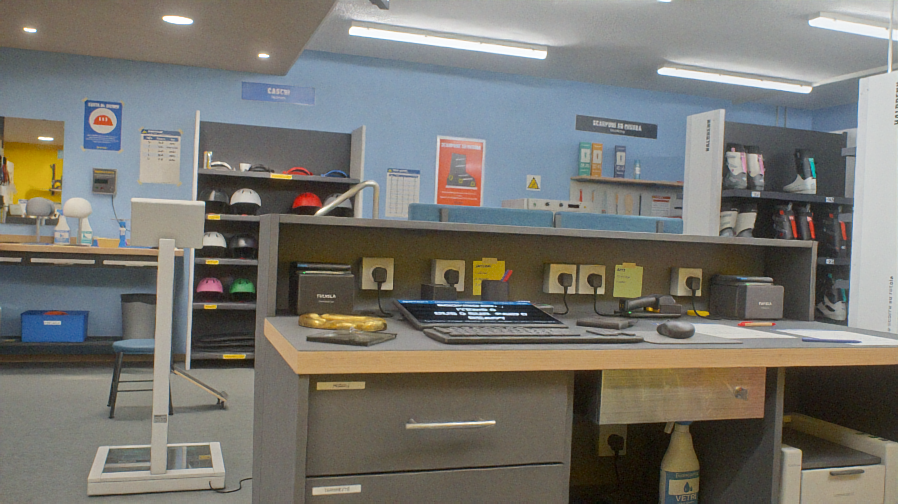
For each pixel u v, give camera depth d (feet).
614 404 5.147
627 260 7.756
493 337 4.992
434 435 4.758
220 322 21.035
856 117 25.524
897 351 5.813
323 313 6.182
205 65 20.514
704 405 5.377
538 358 4.856
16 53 19.327
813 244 7.679
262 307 6.293
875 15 16.295
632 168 25.063
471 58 21.884
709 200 18.165
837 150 19.842
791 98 25.471
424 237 7.071
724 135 18.713
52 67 19.597
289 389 4.698
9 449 11.997
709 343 5.481
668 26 17.848
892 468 6.304
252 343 20.233
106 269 20.117
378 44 20.737
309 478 4.523
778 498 6.003
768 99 25.817
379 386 4.640
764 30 17.804
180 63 20.389
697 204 18.580
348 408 4.583
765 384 5.772
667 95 25.422
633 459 7.160
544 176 24.066
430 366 4.629
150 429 13.586
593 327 6.278
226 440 13.105
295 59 19.360
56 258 18.031
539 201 21.975
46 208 19.045
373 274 6.735
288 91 21.489
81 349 19.969
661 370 5.258
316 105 21.762
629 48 19.998
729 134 18.759
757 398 5.521
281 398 5.021
